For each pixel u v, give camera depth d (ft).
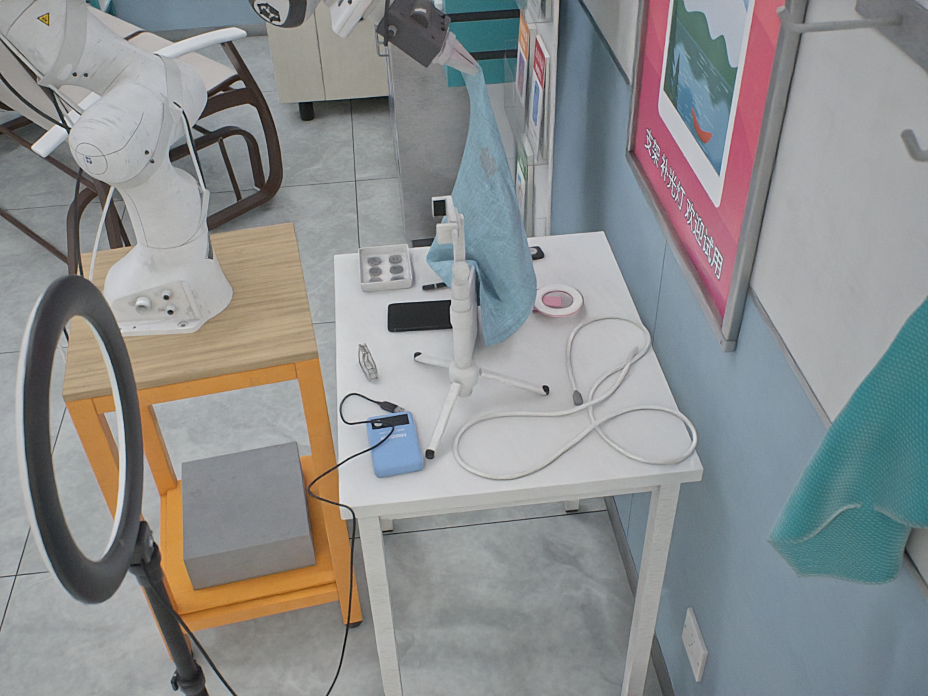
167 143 4.476
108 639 6.454
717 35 3.976
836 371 3.236
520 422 4.519
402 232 10.206
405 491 4.207
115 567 2.494
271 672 6.230
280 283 5.339
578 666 6.202
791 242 3.496
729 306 4.035
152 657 6.339
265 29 14.427
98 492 7.476
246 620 6.539
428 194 9.463
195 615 6.053
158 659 6.326
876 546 2.815
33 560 6.983
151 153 4.382
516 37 6.857
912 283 2.714
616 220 6.072
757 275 3.848
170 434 7.949
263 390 8.336
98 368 4.820
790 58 3.298
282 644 6.387
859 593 3.216
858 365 3.078
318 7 11.213
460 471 4.289
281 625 6.501
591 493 4.405
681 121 4.548
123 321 5.041
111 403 4.785
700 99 4.256
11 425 8.085
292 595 6.149
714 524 4.690
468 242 4.763
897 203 2.752
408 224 9.662
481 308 4.736
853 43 2.914
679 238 4.743
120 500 2.731
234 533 6.085
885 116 2.772
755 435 4.029
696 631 5.102
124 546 2.601
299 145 11.772
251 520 6.163
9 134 10.061
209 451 7.785
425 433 4.480
